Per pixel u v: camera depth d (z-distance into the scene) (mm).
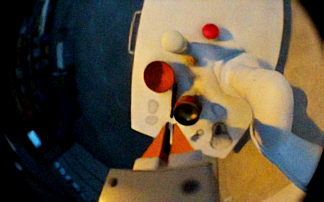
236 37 266
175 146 75
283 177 143
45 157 2449
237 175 427
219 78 302
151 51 382
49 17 1290
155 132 548
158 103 468
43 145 2617
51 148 3094
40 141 2456
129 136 2036
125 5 1003
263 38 225
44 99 2425
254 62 223
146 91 462
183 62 365
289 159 72
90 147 3494
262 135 119
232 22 247
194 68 362
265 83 97
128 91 1567
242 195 291
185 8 275
